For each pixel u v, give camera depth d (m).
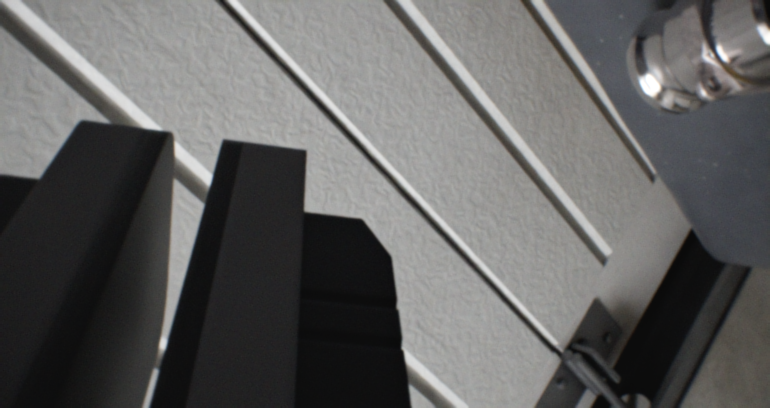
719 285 0.744
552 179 0.680
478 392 0.649
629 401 0.731
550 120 0.674
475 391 0.648
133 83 0.481
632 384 0.760
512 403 0.671
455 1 0.610
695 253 0.790
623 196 0.731
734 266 0.750
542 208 0.675
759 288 0.956
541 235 0.677
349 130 0.570
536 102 0.663
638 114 0.498
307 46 0.544
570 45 0.682
